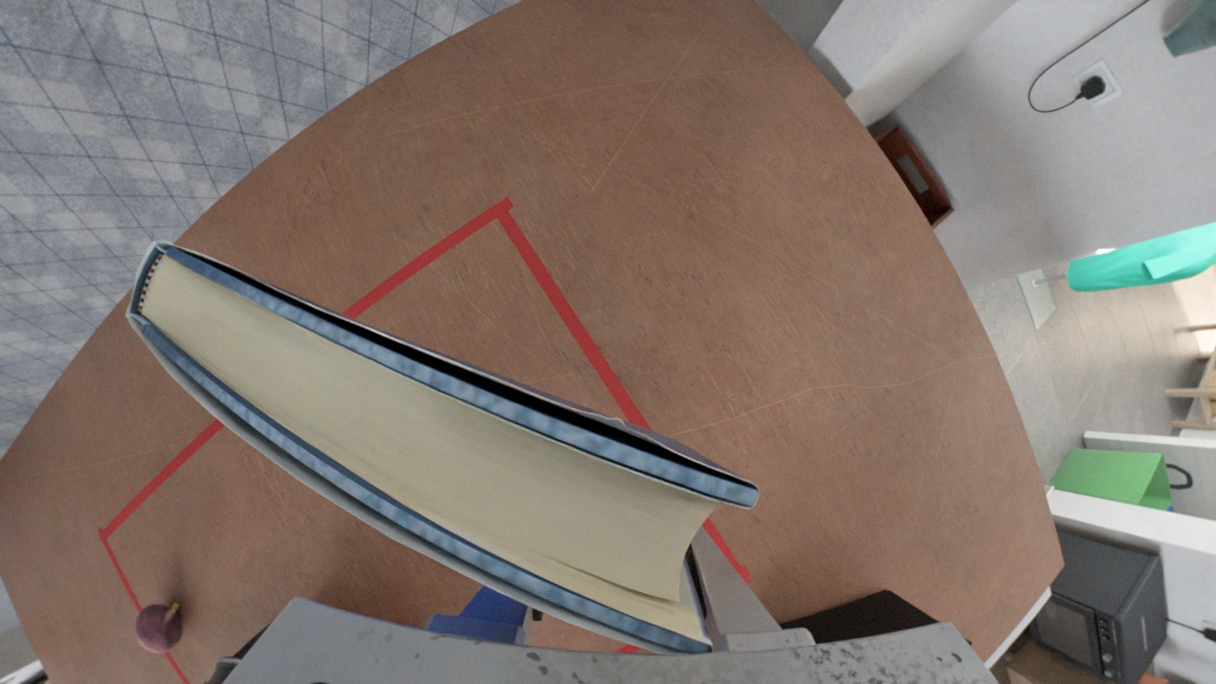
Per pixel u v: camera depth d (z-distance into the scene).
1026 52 0.568
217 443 0.448
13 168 0.207
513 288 0.480
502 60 0.506
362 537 0.447
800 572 0.463
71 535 0.413
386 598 0.442
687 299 0.486
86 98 0.229
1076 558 0.870
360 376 0.066
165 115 0.317
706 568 0.088
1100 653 0.738
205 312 0.074
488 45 0.508
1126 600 0.621
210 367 0.071
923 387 0.489
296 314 0.066
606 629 0.052
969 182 0.909
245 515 0.441
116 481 0.431
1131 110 0.427
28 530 0.404
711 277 0.490
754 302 0.489
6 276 0.265
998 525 0.476
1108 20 0.380
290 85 0.413
